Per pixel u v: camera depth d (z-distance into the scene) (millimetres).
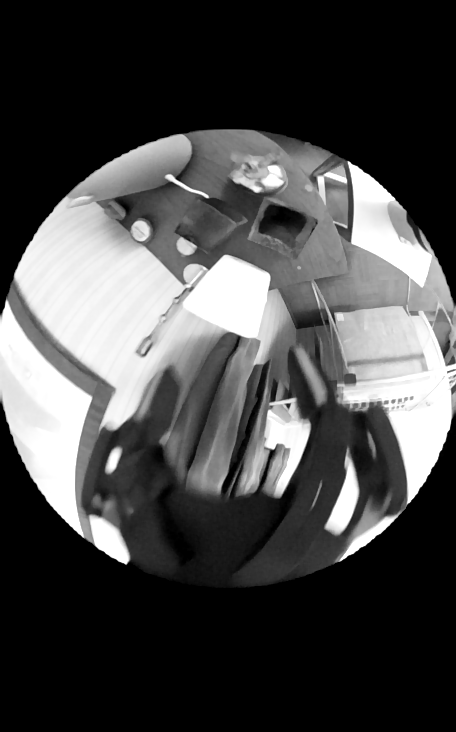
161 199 150
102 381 210
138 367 276
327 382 57
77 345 170
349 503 313
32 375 72
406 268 130
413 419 295
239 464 252
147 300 296
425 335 353
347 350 519
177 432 297
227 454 234
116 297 235
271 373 777
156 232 231
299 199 116
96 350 204
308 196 103
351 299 868
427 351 320
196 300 188
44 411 86
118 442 50
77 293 159
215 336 468
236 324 206
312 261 217
